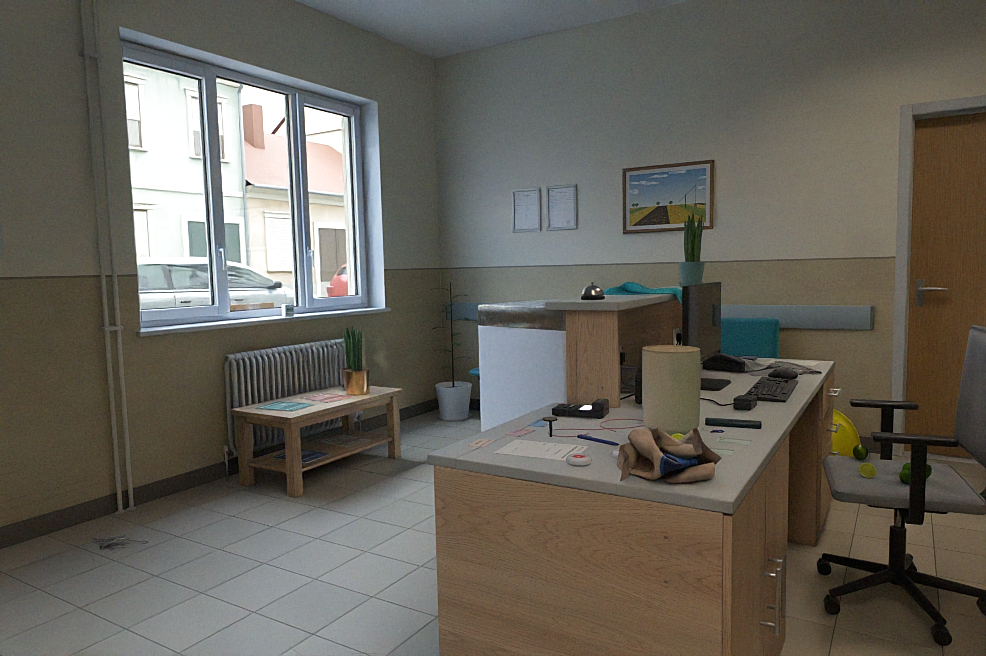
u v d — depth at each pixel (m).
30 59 3.136
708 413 2.169
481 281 5.705
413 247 5.594
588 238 5.162
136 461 3.624
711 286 2.694
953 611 2.344
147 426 3.671
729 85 4.532
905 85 4.015
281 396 4.395
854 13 4.118
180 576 2.760
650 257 4.921
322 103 4.896
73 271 3.324
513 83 5.379
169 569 2.828
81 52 3.299
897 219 4.091
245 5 4.130
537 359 3.768
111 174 3.468
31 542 3.153
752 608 1.591
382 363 5.304
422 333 5.730
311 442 4.321
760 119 4.450
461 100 5.648
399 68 5.378
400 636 2.268
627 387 2.611
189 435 3.888
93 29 3.372
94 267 3.409
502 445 1.839
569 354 2.356
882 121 4.092
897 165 4.072
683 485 1.472
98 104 3.403
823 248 4.323
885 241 4.140
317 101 4.854
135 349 3.602
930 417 4.191
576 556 1.566
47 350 3.233
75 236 3.327
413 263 5.600
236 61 4.099
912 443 2.090
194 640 2.274
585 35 5.029
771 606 1.764
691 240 3.387
